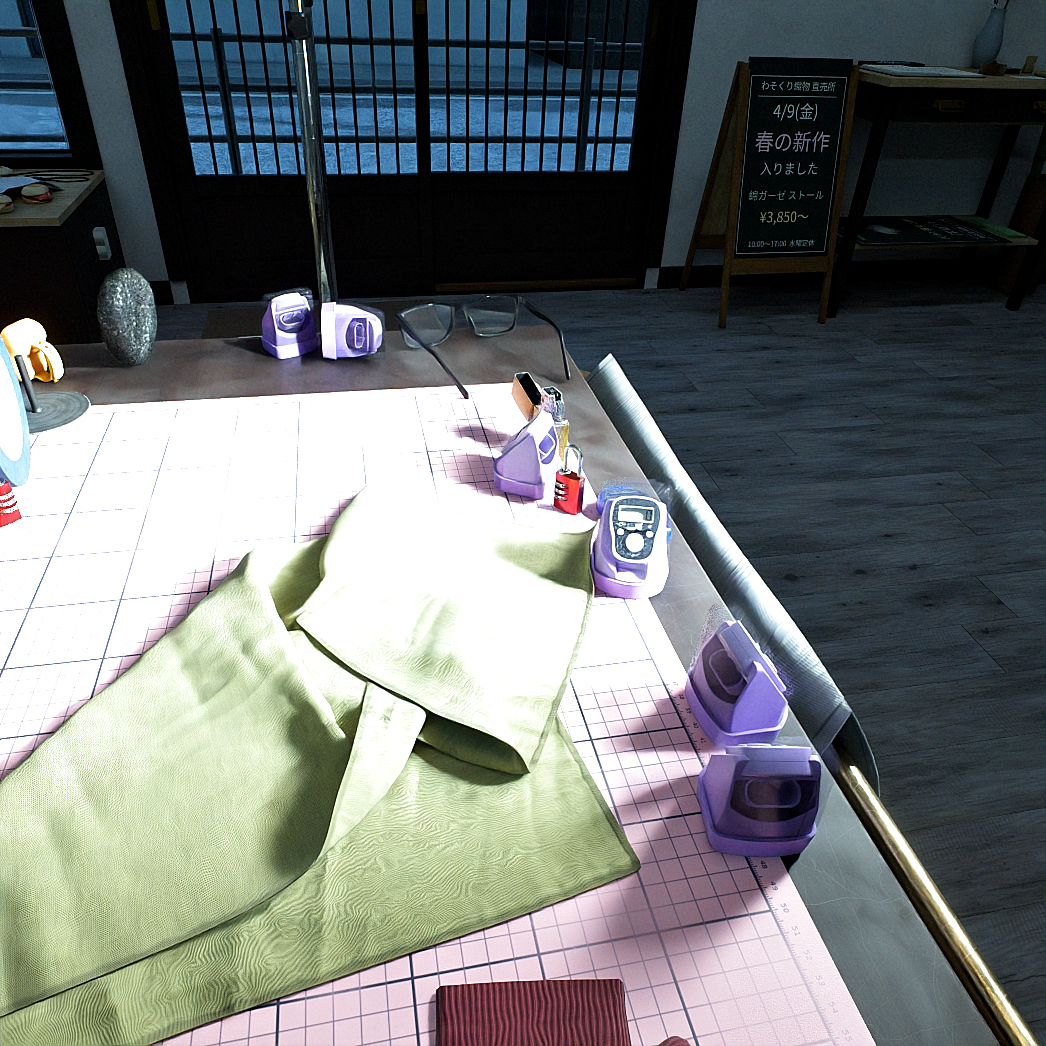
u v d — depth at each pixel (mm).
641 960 319
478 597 492
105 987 302
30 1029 290
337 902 332
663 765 397
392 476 606
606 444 663
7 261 2405
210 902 329
